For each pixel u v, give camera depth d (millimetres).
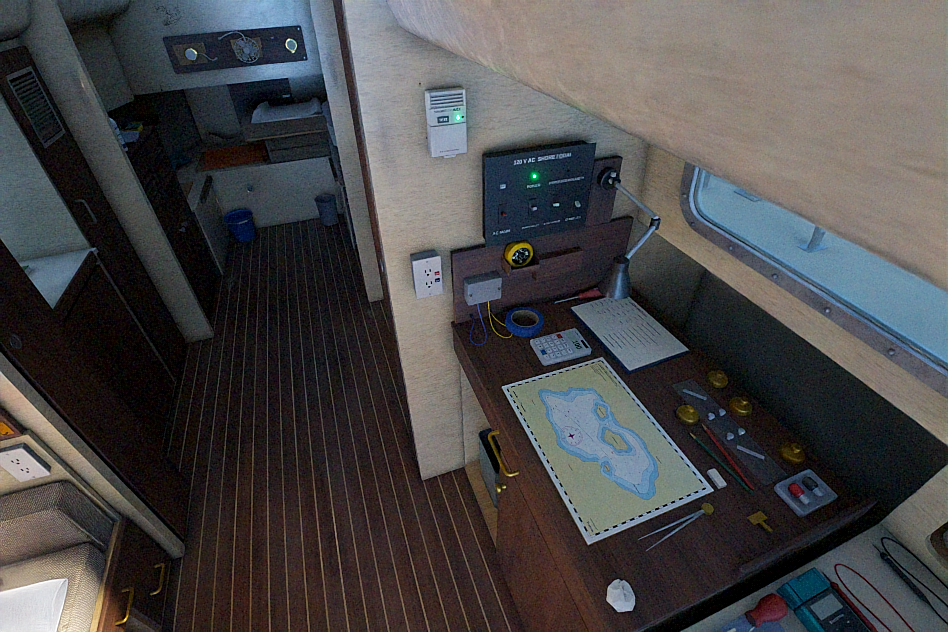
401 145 978
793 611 732
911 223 154
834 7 139
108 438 1308
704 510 852
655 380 1132
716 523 839
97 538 1219
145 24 2671
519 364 1188
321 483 1807
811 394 1350
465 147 1000
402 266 1167
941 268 154
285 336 2531
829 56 148
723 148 225
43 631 995
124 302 1918
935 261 154
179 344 2383
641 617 719
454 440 1720
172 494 1617
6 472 1091
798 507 853
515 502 1104
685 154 265
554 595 964
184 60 2830
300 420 2061
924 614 715
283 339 2511
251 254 3260
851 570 779
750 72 182
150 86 2867
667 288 1612
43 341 1126
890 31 127
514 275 1209
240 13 2808
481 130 1020
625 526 835
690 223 1140
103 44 2596
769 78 175
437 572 1532
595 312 1335
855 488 1273
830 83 153
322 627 1402
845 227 186
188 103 3602
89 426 1230
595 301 1378
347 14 799
